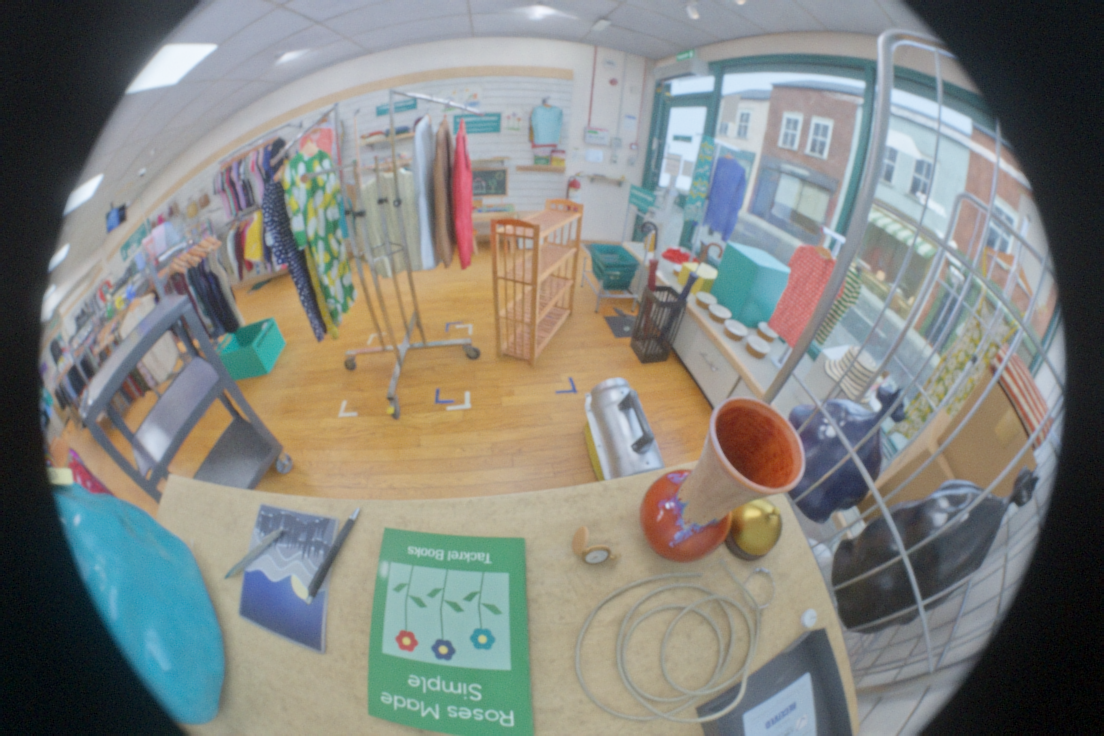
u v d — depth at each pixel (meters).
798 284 1.103
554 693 0.167
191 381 0.663
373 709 0.112
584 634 0.216
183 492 0.202
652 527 0.256
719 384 1.550
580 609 0.236
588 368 1.892
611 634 0.215
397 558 0.240
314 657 0.141
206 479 0.767
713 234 5.190
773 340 1.541
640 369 1.919
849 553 0.275
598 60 2.138
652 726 0.132
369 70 1.693
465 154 1.109
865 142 0.640
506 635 0.199
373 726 0.103
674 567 0.267
